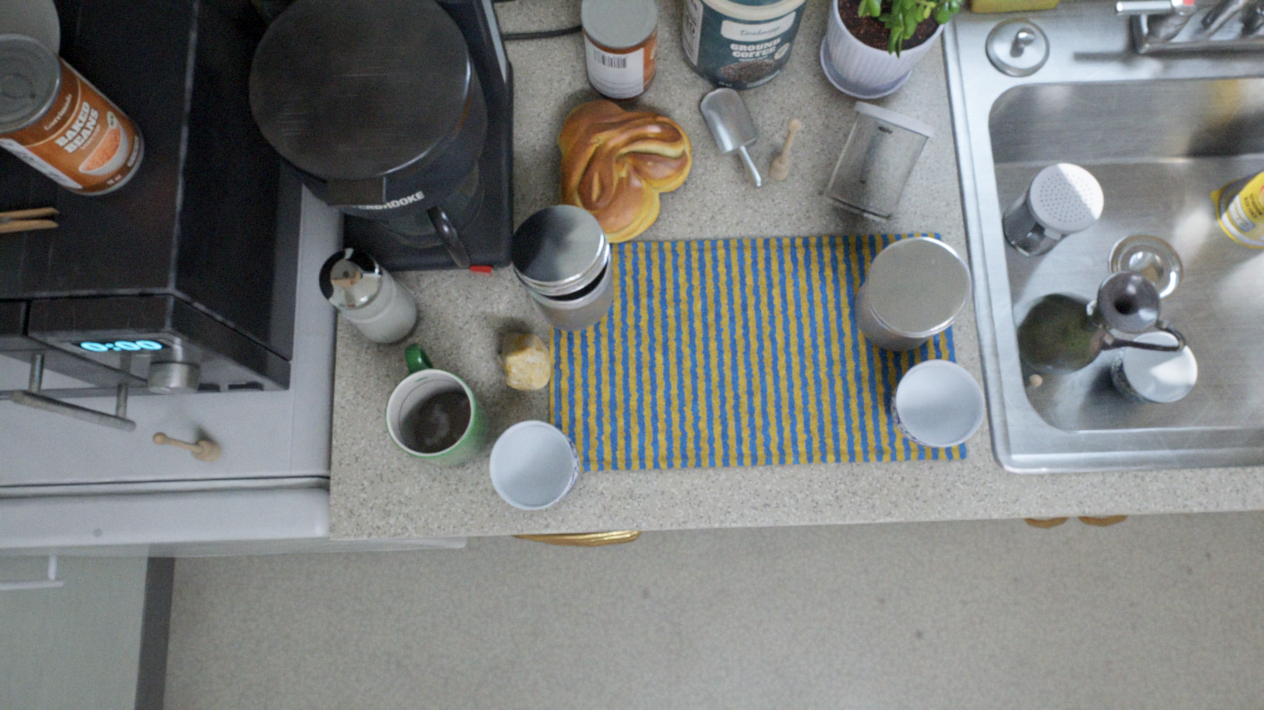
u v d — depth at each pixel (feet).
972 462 2.884
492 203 2.973
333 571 5.723
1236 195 3.573
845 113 3.168
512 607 5.665
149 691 5.392
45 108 2.034
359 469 2.893
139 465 3.098
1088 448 2.884
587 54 2.992
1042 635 5.603
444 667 5.585
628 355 2.958
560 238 2.666
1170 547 5.720
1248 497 2.852
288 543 3.612
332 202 2.192
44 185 2.384
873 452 2.879
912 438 2.735
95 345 2.395
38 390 2.468
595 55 2.930
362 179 2.202
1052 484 2.866
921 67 3.207
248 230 2.794
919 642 5.599
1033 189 3.347
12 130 2.026
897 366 2.943
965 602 5.652
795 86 3.193
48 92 2.053
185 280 2.386
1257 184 3.471
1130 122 3.445
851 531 5.757
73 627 4.715
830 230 3.068
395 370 2.967
